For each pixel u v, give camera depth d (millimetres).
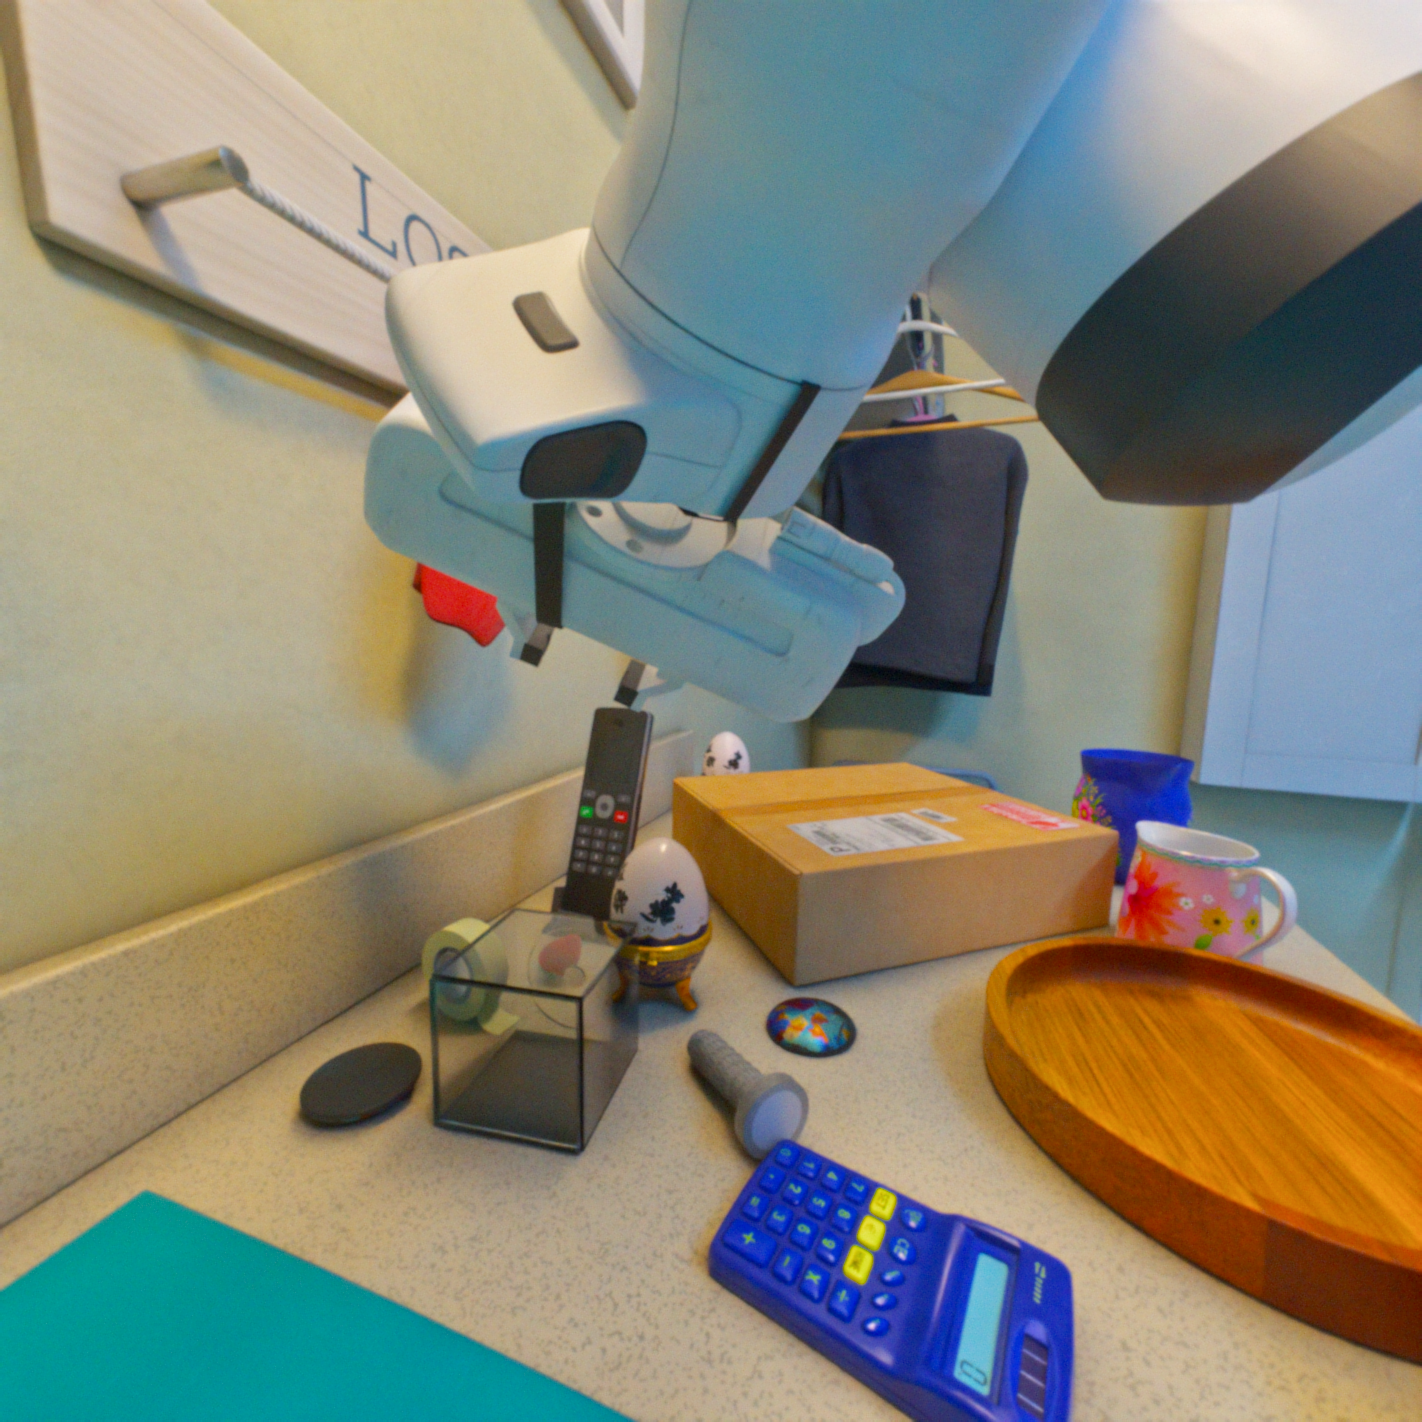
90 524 289
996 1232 246
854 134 122
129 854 309
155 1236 256
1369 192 127
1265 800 1462
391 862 429
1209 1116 317
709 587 245
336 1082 326
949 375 1589
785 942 447
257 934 348
